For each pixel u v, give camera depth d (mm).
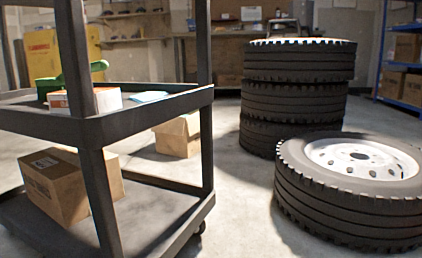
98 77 3817
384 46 3407
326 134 1172
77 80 328
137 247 611
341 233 734
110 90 492
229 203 1023
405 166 876
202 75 691
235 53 3733
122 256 446
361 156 979
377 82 2956
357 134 1157
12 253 729
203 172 791
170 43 3783
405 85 2487
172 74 3933
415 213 645
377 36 3555
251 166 1359
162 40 3556
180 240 623
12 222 642
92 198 395
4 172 1321
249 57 1375
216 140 1791
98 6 3653
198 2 633
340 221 726
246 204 1013
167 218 725
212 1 3537
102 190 389
